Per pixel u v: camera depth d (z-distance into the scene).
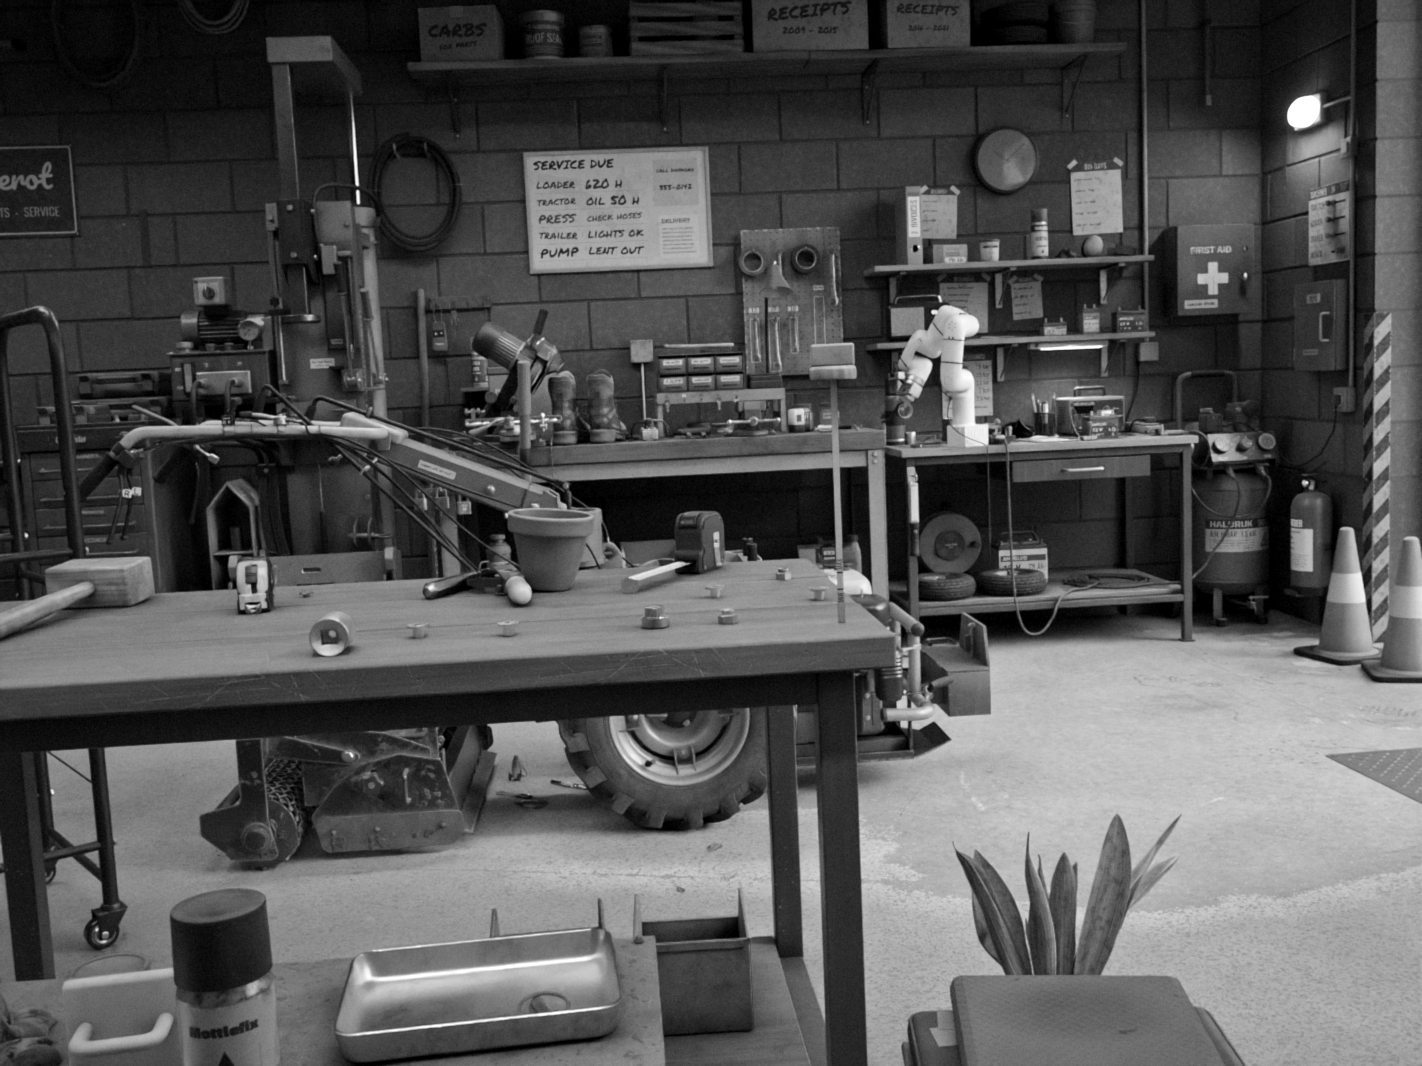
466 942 1.282
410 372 5.469
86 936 2.677
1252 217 5.651
